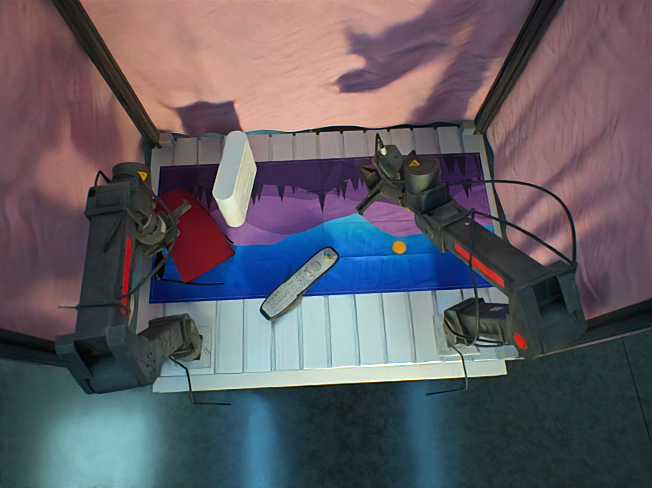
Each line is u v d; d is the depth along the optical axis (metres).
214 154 1.156
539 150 0.902
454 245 0.739
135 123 1.057
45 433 1.697
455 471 1.650
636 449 1.673
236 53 0.924
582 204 0.770
